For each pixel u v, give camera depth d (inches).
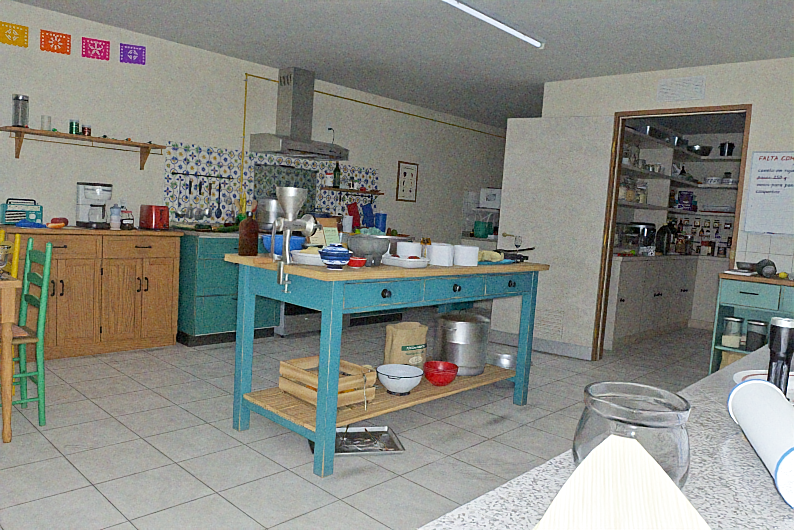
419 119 276.19
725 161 286.41
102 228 169.69
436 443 118.96
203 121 198.74
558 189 202.31
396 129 265.92
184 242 182.85
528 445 121.05
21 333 110.57
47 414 119.41
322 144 215.52
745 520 20.48
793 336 30.72
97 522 81.48
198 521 83.81
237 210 211.86
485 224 302.14
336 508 90.35
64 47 165.02
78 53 168.39
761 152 163.84
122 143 172.85
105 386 139.55
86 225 165.06
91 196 164.62
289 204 100.24
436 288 116.70
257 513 87.21
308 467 103.99
